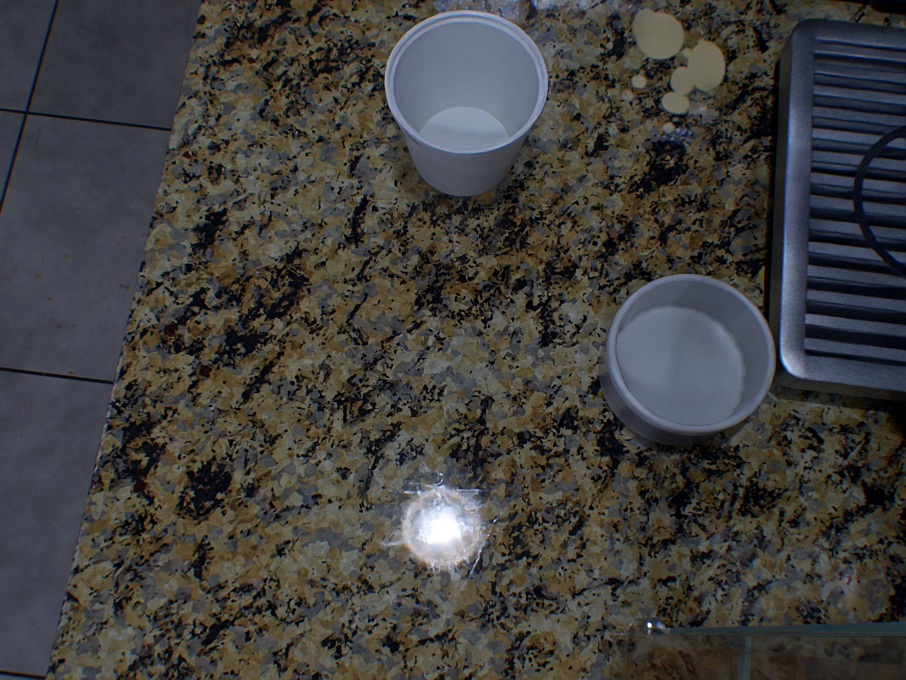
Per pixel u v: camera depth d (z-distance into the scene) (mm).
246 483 476
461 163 464
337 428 484
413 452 481
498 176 501
